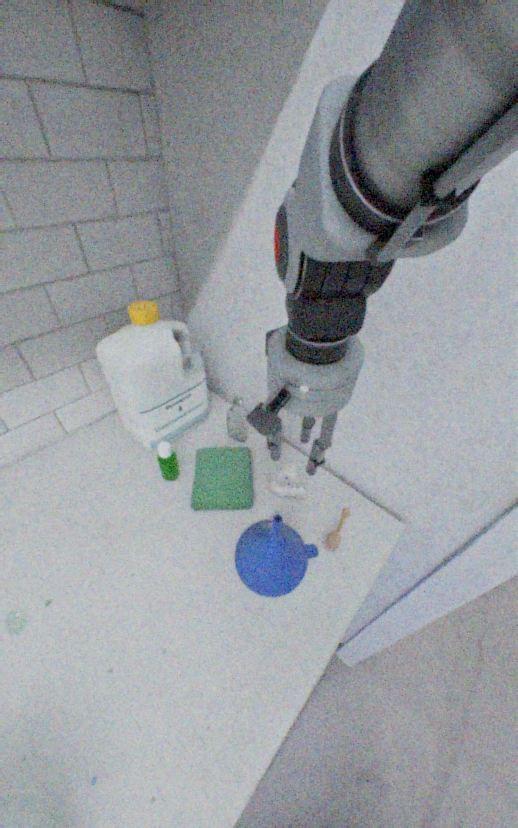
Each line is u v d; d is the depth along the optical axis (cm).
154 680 36.3
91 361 59.8
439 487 46.2
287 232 20.8
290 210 20.2
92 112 42.1
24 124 38.0
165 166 52.2
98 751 32.0
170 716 34.2
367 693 104.4
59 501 52.6
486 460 39.2
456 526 47.6
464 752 95.3
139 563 45.8
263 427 28.2
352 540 49.9
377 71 10.3
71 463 58.5
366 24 27.2
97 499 53.2
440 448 42.9
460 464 42.0
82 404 62.9
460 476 42.9
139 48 42.5
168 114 46.5
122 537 48.6
